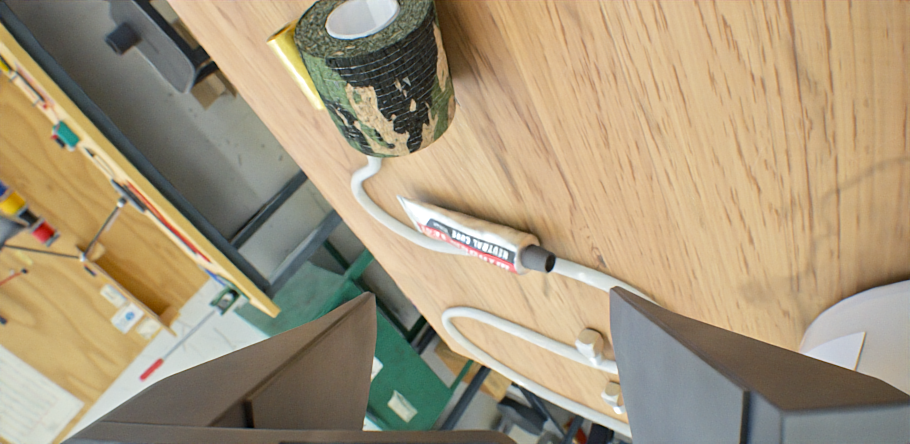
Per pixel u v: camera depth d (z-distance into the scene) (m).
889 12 0.115
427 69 0.195
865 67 0.129
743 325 0.244
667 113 0.181
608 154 0.213
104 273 1.946
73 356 1.969
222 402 0.073
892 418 0.063
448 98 0.214
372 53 0.178
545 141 0.231
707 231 0.212
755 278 0.215
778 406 0.065
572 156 0.228
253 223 2.395
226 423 0.070
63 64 1.834
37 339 1.871
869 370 0.151
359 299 0.134
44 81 1.317
